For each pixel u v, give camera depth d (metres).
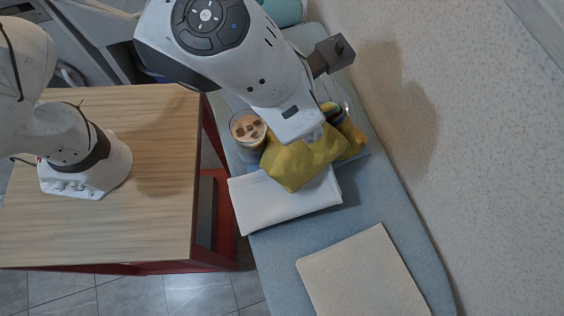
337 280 0.653
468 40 0.459
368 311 0.631
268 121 0.401
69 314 1.448
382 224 0.712
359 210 0.725
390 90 0.715
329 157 0.652
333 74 0.869
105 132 0.766
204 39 0.271
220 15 0.270
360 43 0.789
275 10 0.900
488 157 0.489
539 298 0.476
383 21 0.659
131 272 1.335
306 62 0.420
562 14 0.299
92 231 0.747
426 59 0.562
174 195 0.777
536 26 0.319
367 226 0.711
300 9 0.913
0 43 0.461
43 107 0.600
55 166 0.662
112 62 1.428
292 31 0.929
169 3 0.312
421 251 0.689
